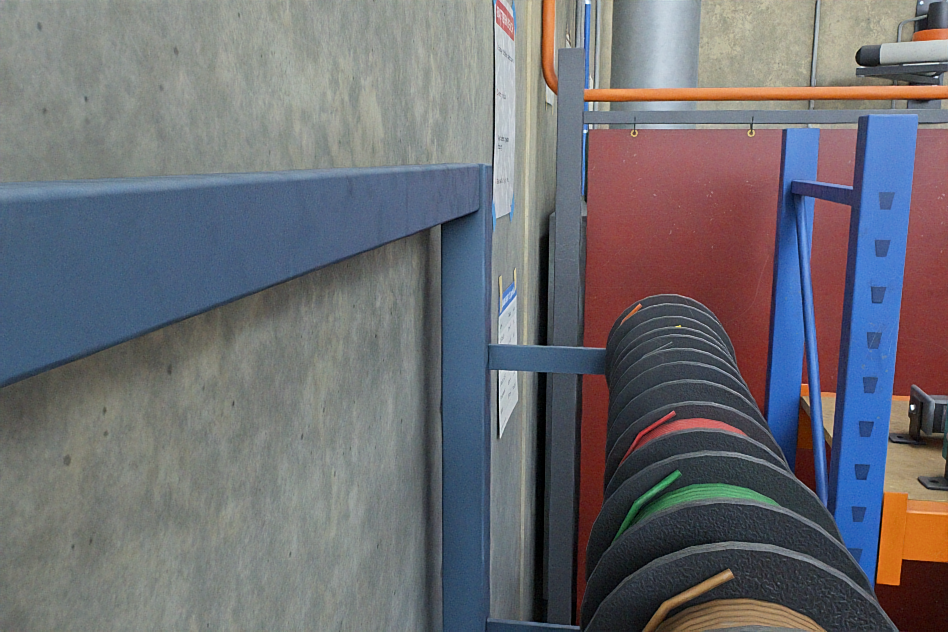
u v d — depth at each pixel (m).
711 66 5.756
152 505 0.326
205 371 0.364
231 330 0.388
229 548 0.393
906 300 1.650
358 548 0.594
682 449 0.372
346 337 0.552
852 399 0.945
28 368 0.178
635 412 0.457
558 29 2.139
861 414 0.946
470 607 0.802
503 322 1.289
